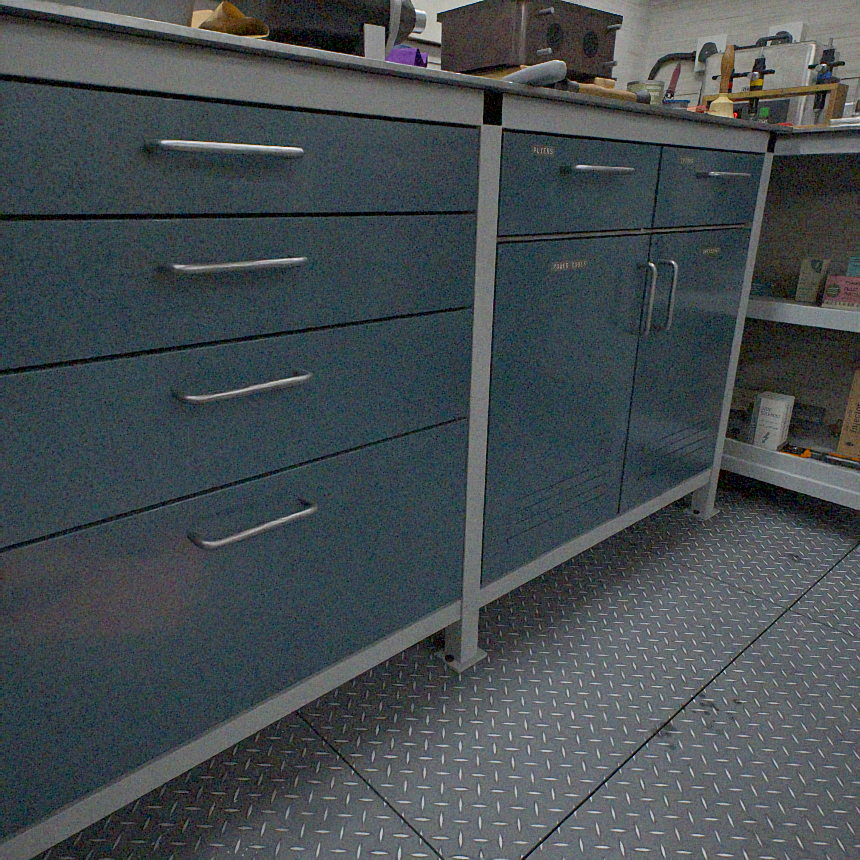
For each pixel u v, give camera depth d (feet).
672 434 4.787
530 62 3.422
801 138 4.806
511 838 2.788
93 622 2.280
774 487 6.144
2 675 2.127
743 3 6.375
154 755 2.572
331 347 2.648
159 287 2.150
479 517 3.548
